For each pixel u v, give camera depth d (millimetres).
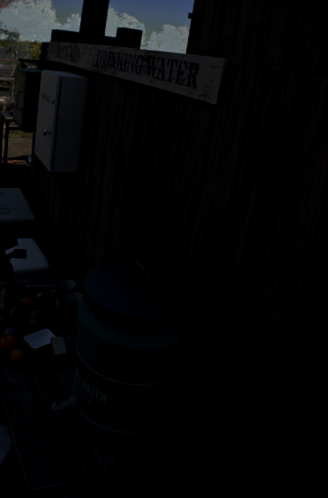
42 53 2813
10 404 1249
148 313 930
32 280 2107
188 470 1113
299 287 859
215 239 1115
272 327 927
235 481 1038
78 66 2048
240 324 1024
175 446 1044
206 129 1143
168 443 1051
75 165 2062
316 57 2107
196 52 3076
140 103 1489
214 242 1119
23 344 1553
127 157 1585
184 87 1205
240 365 1023
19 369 1416
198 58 1141
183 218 1250
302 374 990
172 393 1045
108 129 1747
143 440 1049
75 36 3506
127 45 1787
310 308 905
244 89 1004
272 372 922
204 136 1152
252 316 987
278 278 913
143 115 1469
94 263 1917
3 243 1508
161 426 1051
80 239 2085
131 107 1552
